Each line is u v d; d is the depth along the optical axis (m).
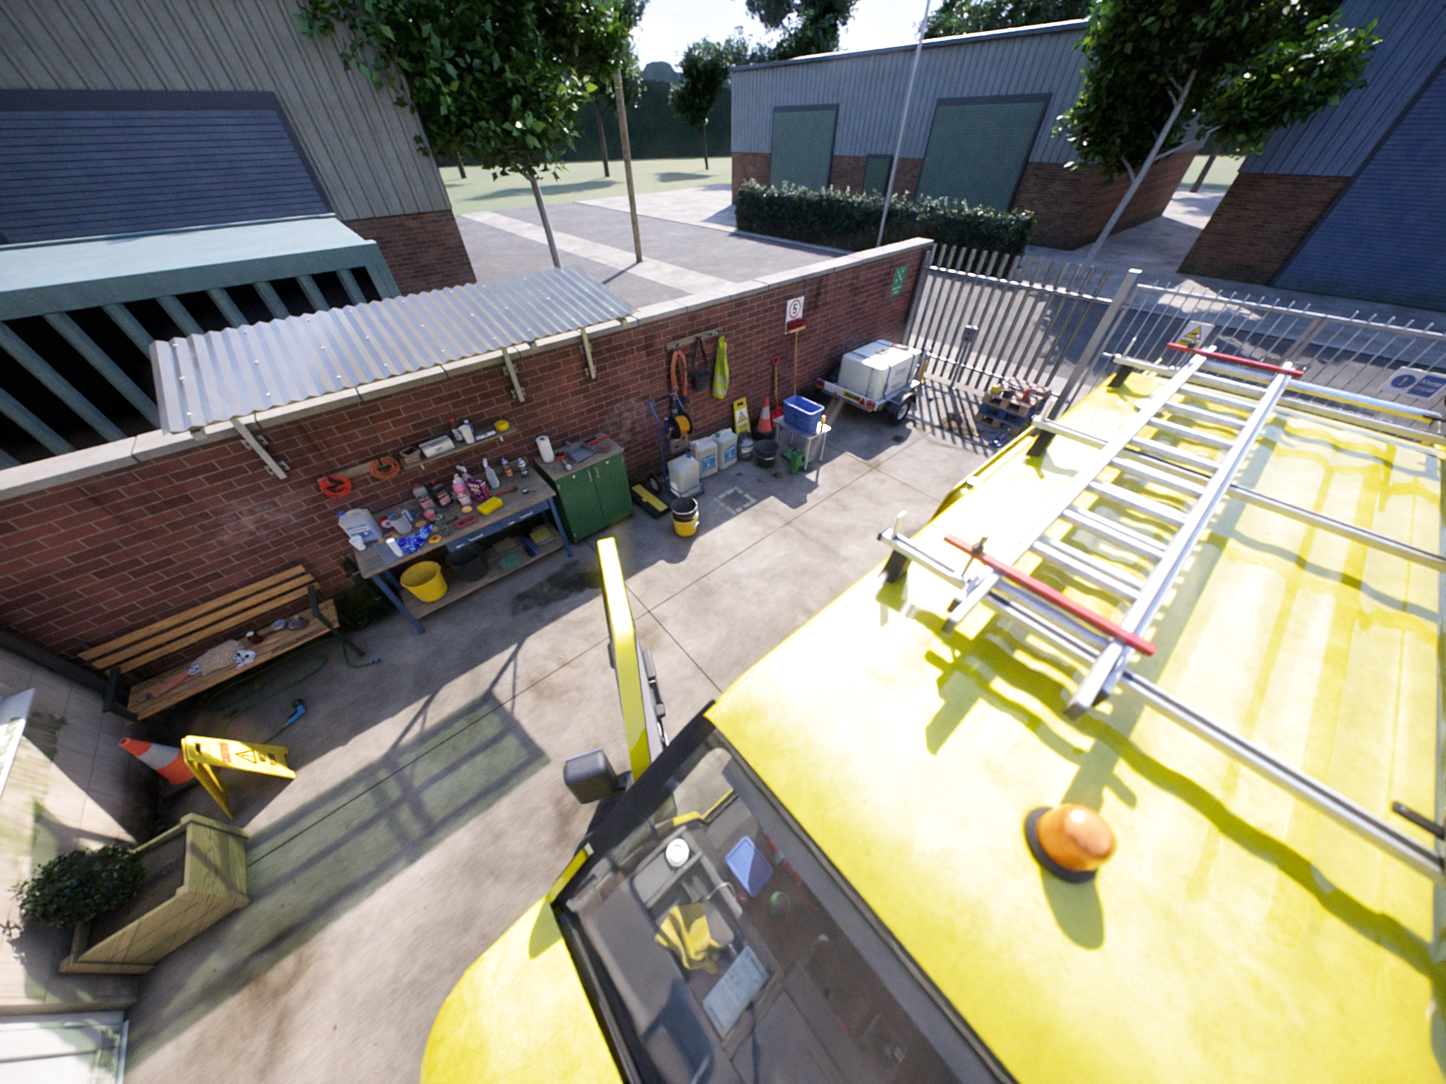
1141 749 1.178
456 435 3.646
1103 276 5.332
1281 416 2.421
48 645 2.811
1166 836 1.031
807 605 4.044
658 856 1.660
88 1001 2.099
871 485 5.347
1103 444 2.021
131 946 2.226
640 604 4.088
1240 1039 0.811
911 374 6.295
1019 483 2.069
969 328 6.505
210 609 3.191
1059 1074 0.806
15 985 1.911
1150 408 2.128
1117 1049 0.807
